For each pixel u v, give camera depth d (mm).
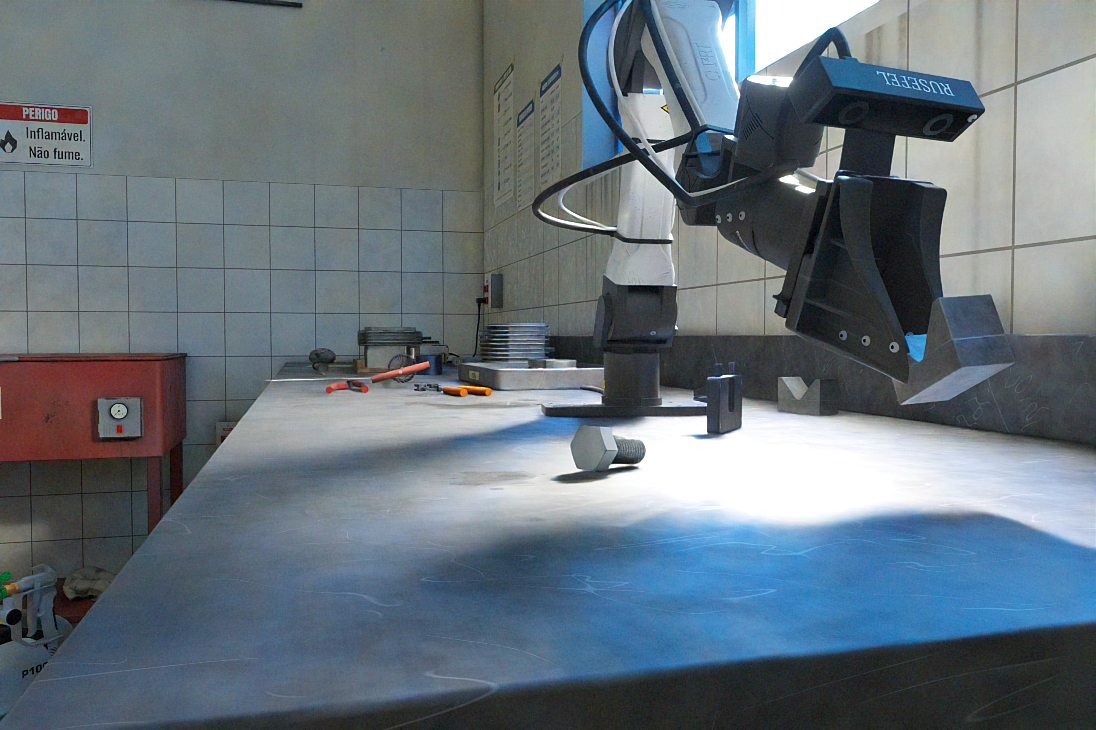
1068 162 741
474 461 607
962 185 861
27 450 2335
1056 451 660
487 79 3090
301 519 415
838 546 361
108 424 2359
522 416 949
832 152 1073
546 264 2354
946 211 883
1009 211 804
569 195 2143
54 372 2346
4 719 199
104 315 2856
